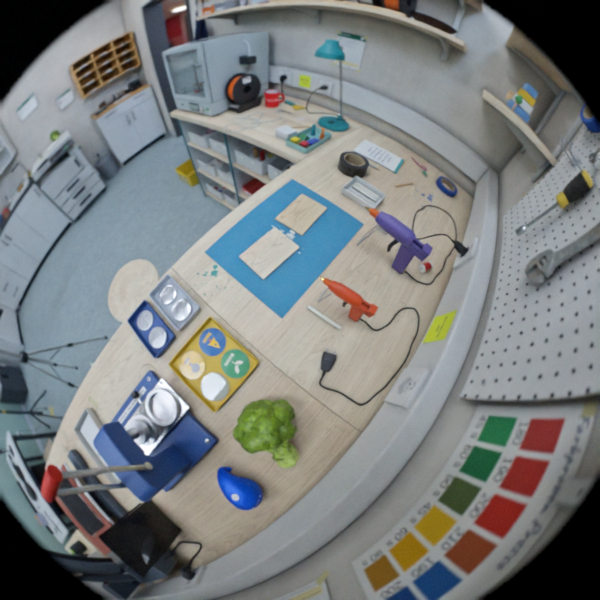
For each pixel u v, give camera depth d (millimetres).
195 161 1375
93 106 1087
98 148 1636
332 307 555
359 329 540
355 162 729
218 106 802
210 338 509
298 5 274
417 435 274
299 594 103
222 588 134
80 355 1249
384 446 276
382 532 166
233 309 540
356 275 586
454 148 624
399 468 256
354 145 791
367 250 614
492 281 364
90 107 1060
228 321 530
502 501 71
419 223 667
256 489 360
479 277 373
